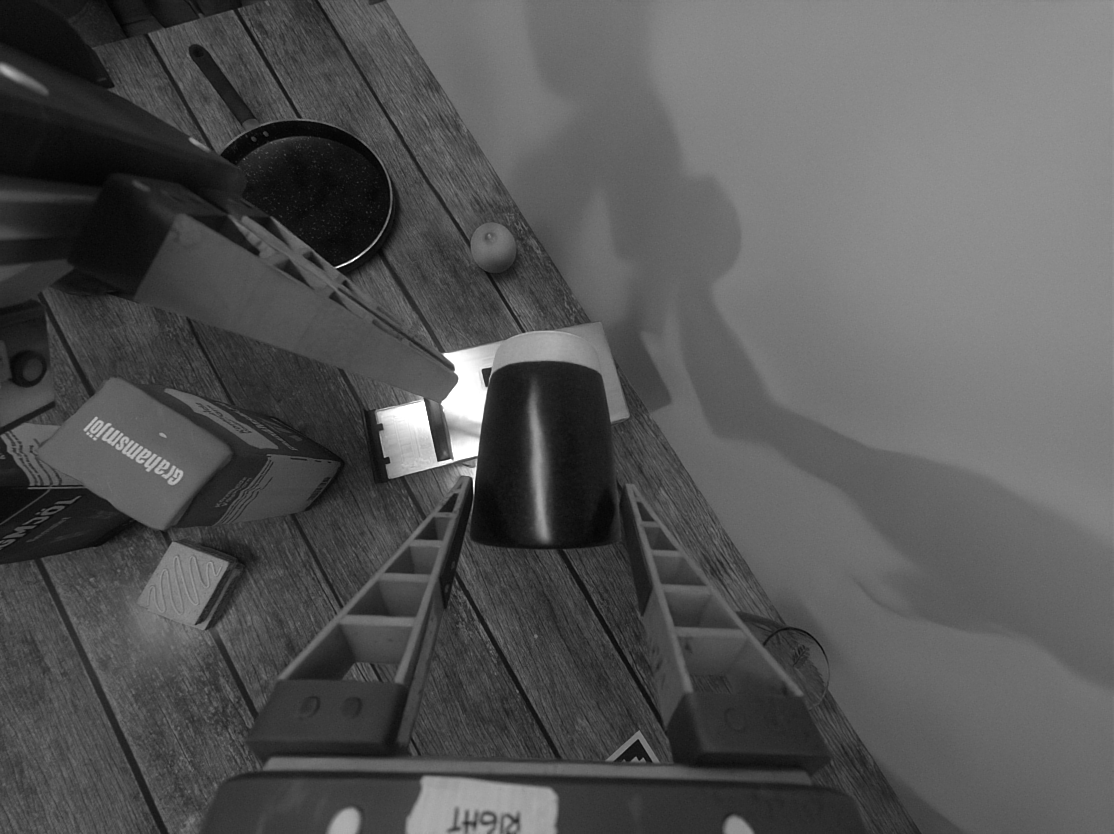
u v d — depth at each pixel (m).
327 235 0.510
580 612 0.474
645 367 0.474
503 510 0.159
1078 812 0.266
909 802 0.466
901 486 0.252
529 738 0.443
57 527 0.343
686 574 0.136
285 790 0.073
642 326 0.430
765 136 0.213
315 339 0.120
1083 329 0.149
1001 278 0.161
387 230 0.507
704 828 0.071
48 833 0.377
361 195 0.525
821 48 0.173
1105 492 0.168
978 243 0.162
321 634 0.104
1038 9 0.123
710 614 0.126
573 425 0.167
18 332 0.120
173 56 0.534
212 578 0.407
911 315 0.196
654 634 0.122
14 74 0.071
